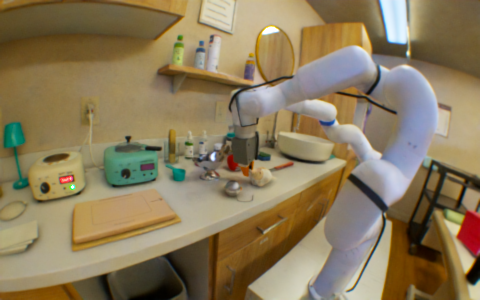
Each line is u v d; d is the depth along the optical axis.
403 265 1.185
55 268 0.179
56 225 0.273
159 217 0.371
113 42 0.537
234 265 0.593
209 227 0.415
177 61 0.683
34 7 0.138
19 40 0.223
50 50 0.356
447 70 1.173
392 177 0.229
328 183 1.112
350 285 0.435
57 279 0.175
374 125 2.233
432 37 0.868
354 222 0.272
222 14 0.819
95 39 0.478
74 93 0.499
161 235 0.348
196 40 0.792
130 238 0.318
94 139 0.616
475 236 0.382
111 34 0.512
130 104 0.688
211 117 1.013
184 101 0.869
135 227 0.333
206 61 0.875
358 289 0.414
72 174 0.379
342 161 1.246
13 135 0.283
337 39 1.138
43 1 0.143
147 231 0.345
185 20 0.709
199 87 0.901
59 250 0.218
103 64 0.545
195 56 0.752
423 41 1.038
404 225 1.887
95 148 0.616
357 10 1.144
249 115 0.524
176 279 0.670
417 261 1.182
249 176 0.672
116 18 0.393
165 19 0.463
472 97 0.942
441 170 1.077
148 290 0.734
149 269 0.727
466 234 0.470
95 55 0.506
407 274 1.059
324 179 1.015
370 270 0.484
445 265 0.504
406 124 0.226
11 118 0.311
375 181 0.240
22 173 0.384
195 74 0.738
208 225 0.411
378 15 1.068
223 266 0.547
